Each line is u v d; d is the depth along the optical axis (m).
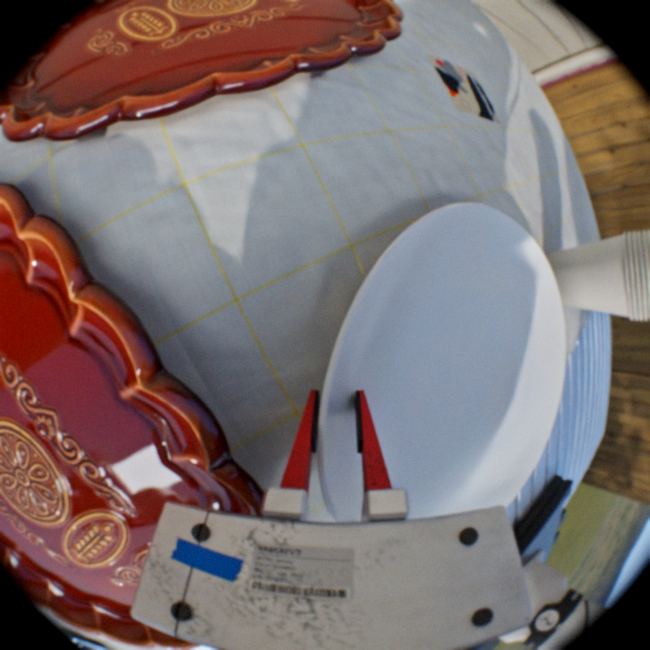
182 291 0.129
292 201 0.148
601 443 1.786
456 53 0.206
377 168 0.167
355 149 0.160
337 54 0.115
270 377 0.149
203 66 0.109
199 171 0.127
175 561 0.056
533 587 0.214
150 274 0.123
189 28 0.099
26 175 0.082
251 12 0.112
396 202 0.173
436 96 0.189
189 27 0.098
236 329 0.141
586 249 0.198
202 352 0.135
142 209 0.118
